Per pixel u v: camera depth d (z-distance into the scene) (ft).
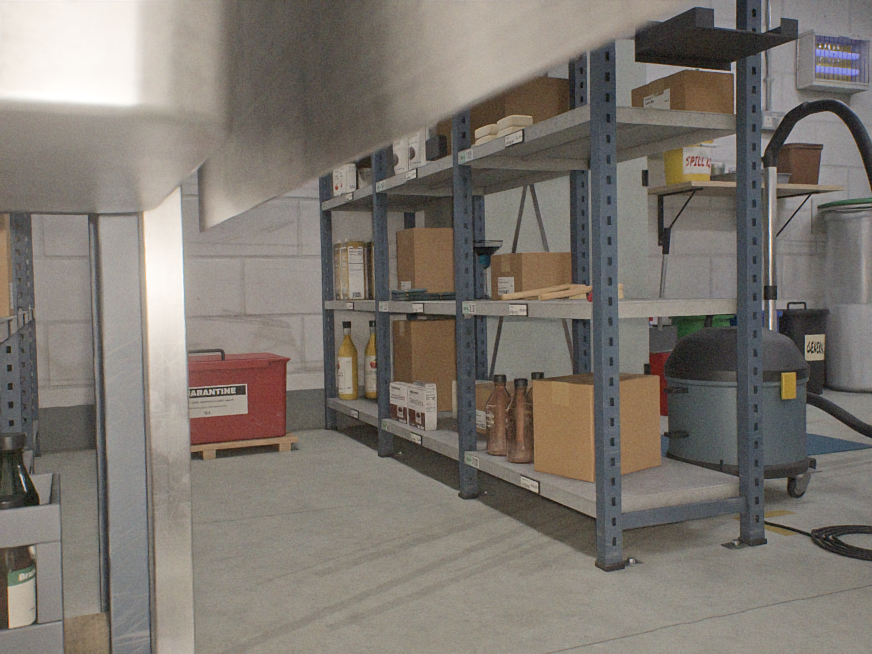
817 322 13.217
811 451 8.854
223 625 4.595
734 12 13.629
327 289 11.051
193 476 8.347
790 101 14.147
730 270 13.733
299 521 6.617
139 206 2.306
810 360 13.236
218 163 2.235
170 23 1.157
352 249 10.300
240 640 4.392
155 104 1.154
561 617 4.596
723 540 5.916
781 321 13.355
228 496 7.489
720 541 5.895
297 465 8.749
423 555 5.703
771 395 6.681
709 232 13.547
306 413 10.980
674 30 4.959
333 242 11.069
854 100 14.719
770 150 7.828
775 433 6.701
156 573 2.572
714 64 5.545
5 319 4.684
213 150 1.443
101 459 3.753
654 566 5.395
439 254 9.449
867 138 6.972
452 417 9.048
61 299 9.800
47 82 1.095
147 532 2.897
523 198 8.687
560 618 4.582
